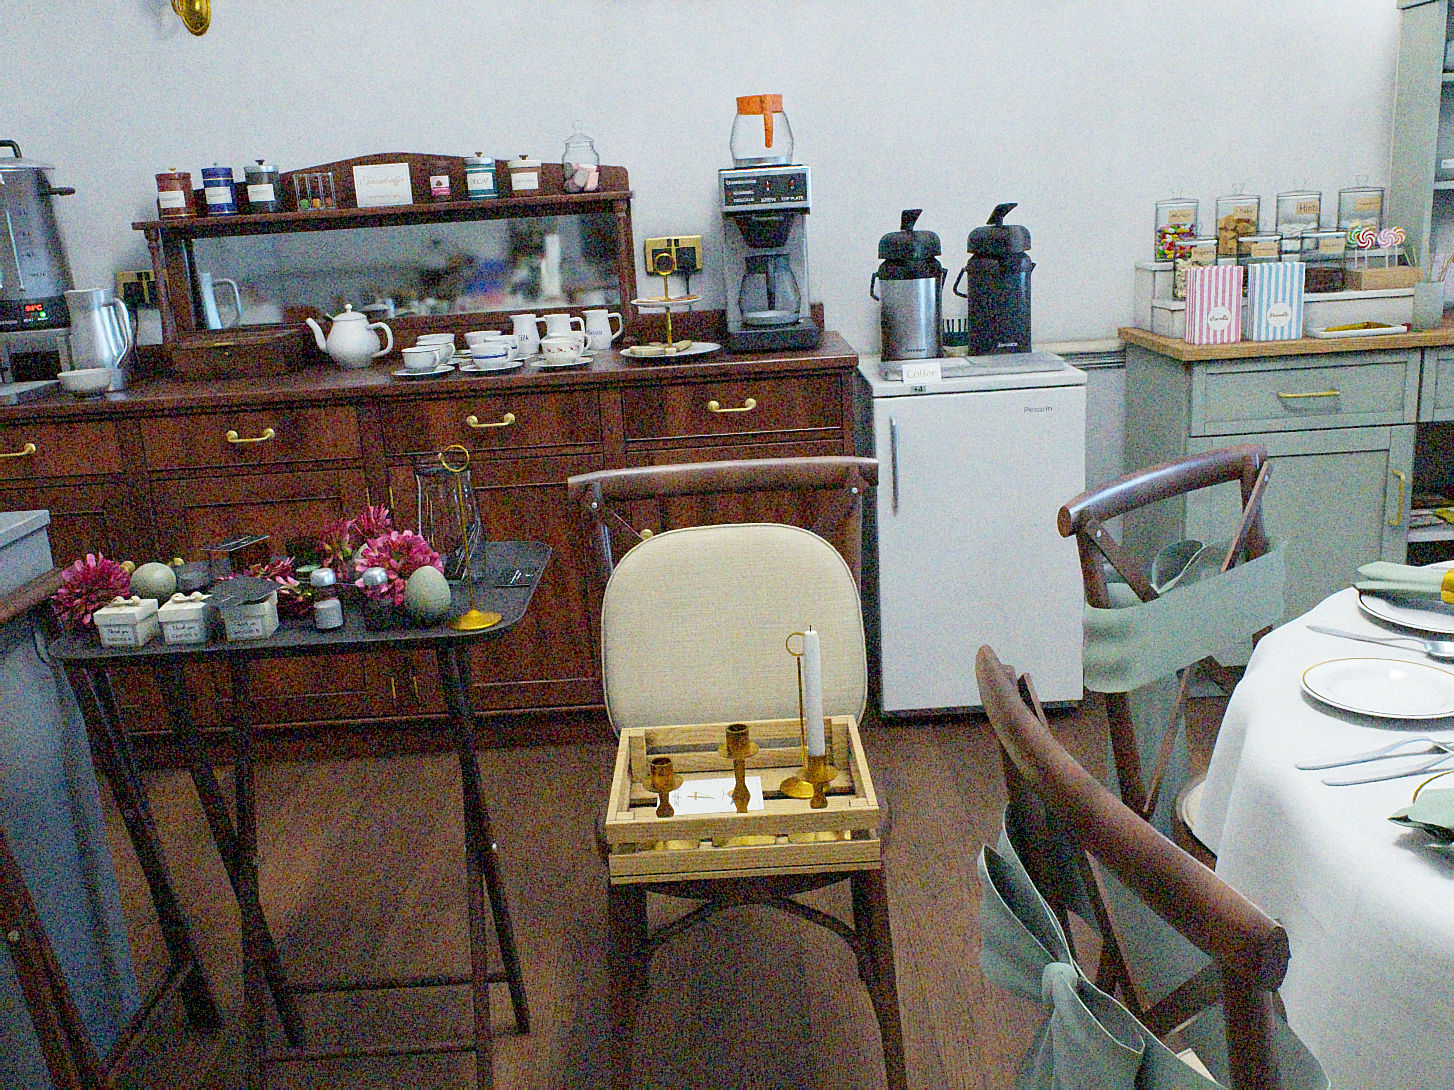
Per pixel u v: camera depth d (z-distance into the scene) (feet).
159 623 5.780
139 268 11.172
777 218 9.526
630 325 10.711
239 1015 7.187
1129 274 11.221
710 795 6.033
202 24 10.652
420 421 9.716
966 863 8.292
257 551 9.987
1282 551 6.057
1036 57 10.767
